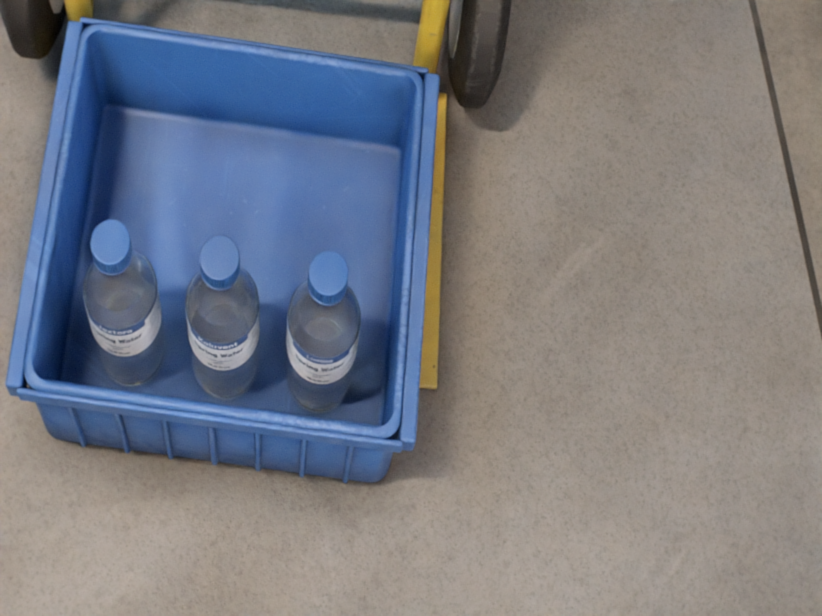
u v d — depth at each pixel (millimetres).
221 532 1211
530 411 1282
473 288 1318
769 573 1254
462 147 1368
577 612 1222
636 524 1256
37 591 1175
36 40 1250
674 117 1408
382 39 1400
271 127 1324
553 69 1411
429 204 1193
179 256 1274
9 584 1174
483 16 1223
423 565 1221
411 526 1232
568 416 1284
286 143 1324
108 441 1193
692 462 1283
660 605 1233
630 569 1241
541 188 1363
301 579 1205
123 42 1222
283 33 1390
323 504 1230
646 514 1260
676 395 1304
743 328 1335
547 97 1399
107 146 1303
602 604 1227
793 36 1460
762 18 1463
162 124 1317
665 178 1382
